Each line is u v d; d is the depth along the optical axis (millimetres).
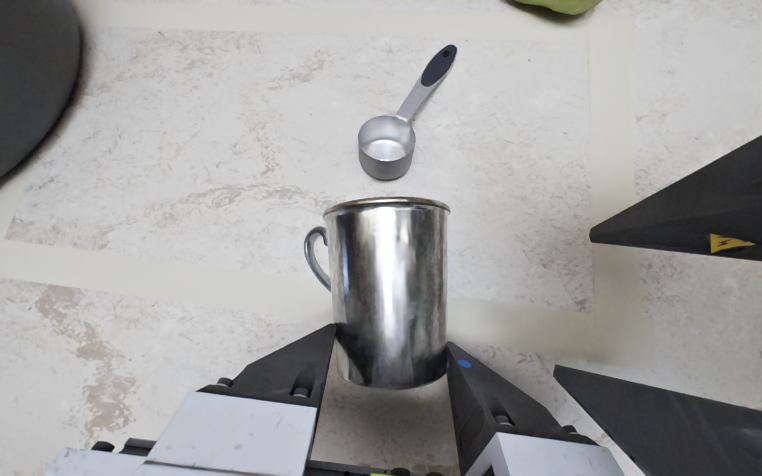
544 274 201
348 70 249
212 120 249
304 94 247
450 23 251
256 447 82
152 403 203
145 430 199
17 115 223
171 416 200
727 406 63
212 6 276
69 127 259
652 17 238
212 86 256
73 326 219
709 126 215
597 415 81
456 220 214
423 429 187
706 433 63
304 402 98
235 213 229
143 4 283
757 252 92
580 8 222
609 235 116
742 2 235
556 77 233
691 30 233
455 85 238
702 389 180
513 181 217
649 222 104
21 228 240
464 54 244
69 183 246
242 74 257
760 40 226
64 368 213
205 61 263
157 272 223
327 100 244
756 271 192
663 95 223
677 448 65
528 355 191
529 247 206
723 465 59
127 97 261
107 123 256
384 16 258
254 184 233
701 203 93
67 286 226
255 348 205
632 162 213
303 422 90
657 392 74
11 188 249
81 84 268
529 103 230
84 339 216
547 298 198
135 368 209
